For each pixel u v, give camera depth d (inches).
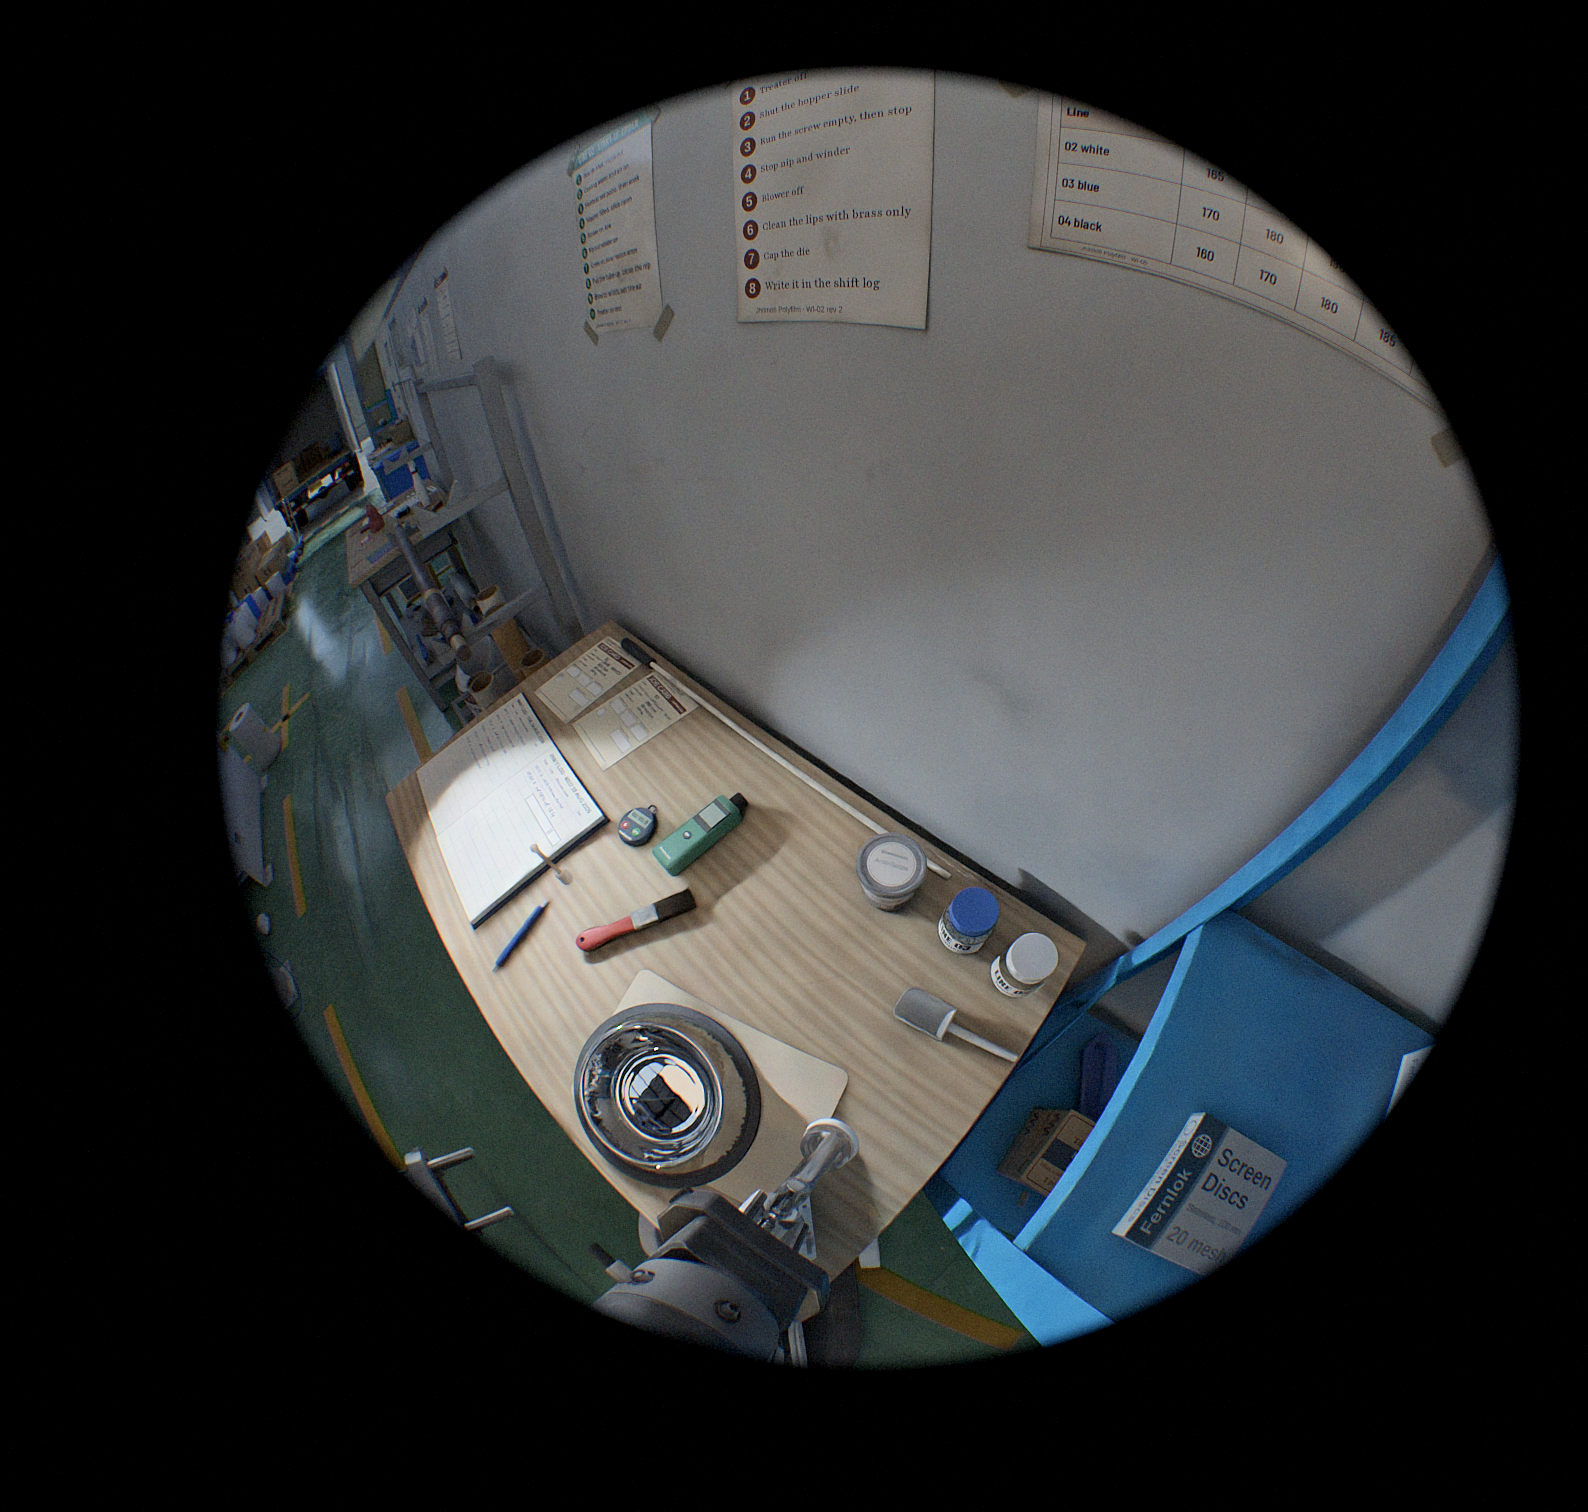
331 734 74.85
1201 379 8.61
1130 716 16.21
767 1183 16.64
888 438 15.53
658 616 36.93
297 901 48.97
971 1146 24.58
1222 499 10.15
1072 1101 26.12
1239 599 11.35
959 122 6.66
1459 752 7.80
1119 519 12.47
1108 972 24.11
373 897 53.77
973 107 6.12
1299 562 9.55
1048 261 8.78
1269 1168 8.73
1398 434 5.79
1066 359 10.45
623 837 27.92
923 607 19.51
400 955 48.96
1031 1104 26.26
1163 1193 9.18
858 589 21.21
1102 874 22.14
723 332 16.21
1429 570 6.80
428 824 27.81
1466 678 6.49
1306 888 14.32
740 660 32.28
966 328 11.41
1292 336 6.36
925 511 16.59
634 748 33.04
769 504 21.29
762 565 24.45
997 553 15.86
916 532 17.42
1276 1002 13.62
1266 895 15.93
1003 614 17.26
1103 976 24.51
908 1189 16.77
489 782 30.09
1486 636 5.05
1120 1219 9.37
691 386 19.27
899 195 9.21
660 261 15.03
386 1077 36.28
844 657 24.86
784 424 17.77
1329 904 13.77
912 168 8.36
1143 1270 7.79
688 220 12.89
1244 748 13.69
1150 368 9.26
